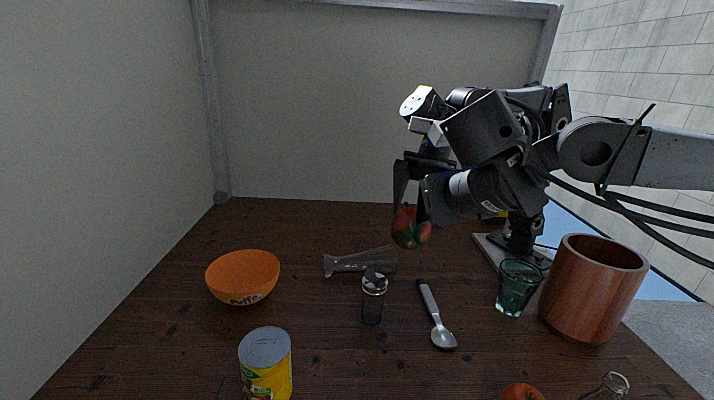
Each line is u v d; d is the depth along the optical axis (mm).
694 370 1569
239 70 1007
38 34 458
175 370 524
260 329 488
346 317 655
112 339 573
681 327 1841
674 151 257
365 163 1148
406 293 736
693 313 1960
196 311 647
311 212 1101
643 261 569
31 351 468
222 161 1090
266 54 989
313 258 845
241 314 646
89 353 544
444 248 930
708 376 1541
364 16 952
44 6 466
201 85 984
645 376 565
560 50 3663
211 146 1067
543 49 967
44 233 481
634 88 2674
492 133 325
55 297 504
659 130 260
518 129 316
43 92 470
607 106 2947
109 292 623
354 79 1027
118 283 648
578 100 3330
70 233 527
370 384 521
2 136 416
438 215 413
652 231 274
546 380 546
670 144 257
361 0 901
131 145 670
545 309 654
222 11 938
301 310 666
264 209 1102
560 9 923
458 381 535
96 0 561
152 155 745
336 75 1020
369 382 524
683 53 2290
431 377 539
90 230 569
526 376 551
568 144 293
